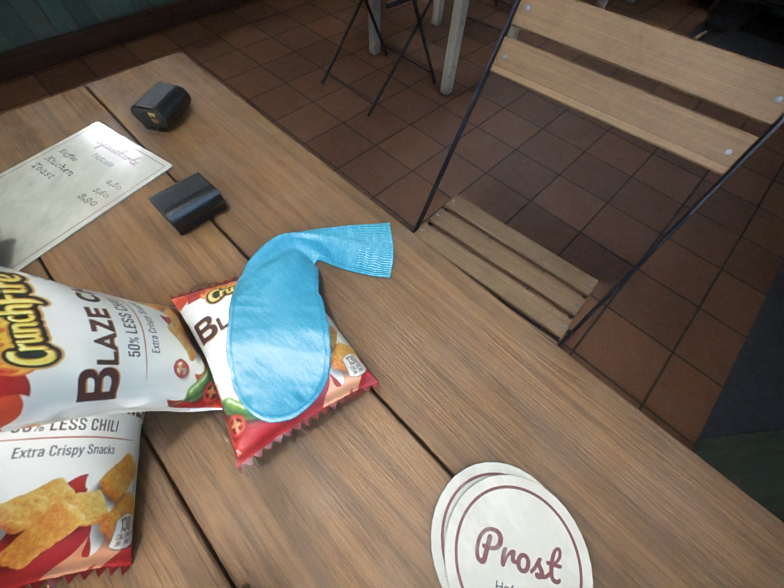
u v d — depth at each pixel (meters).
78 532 0.194
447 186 1.467
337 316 0.315
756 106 0.431
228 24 2.144
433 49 2.064
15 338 0.162
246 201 0.384
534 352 0.303
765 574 0.228
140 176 0.396
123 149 0.419
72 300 0.193
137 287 0.324
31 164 0.401
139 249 0.346
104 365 0.183
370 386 0.264
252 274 0.285
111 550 0.207
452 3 2.403
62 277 0.327
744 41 2.238
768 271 1.289
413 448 0.260
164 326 0.236
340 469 0.252
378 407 0.275
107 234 0.355
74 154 0.412
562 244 1.324
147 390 0.203
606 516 0.242
